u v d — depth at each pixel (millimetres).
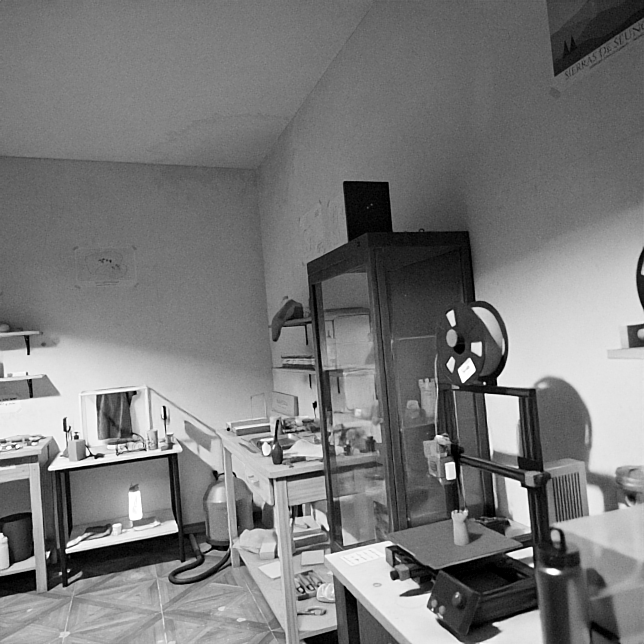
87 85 2995
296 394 3900
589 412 1434
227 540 3733
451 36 1890
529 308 1619
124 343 4127
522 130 1597
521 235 1630
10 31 2466
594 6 1334
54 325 3976
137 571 3541
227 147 4034
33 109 3241
